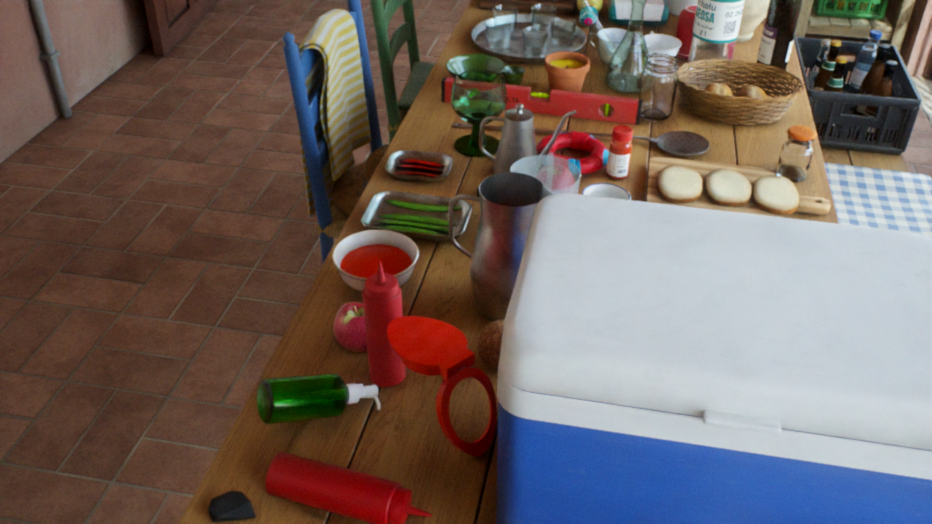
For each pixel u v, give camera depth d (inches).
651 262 38.19
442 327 48.08
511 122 68.10
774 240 39.69
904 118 96.63
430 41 169.28
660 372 32.97
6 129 130.21
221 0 185.05
